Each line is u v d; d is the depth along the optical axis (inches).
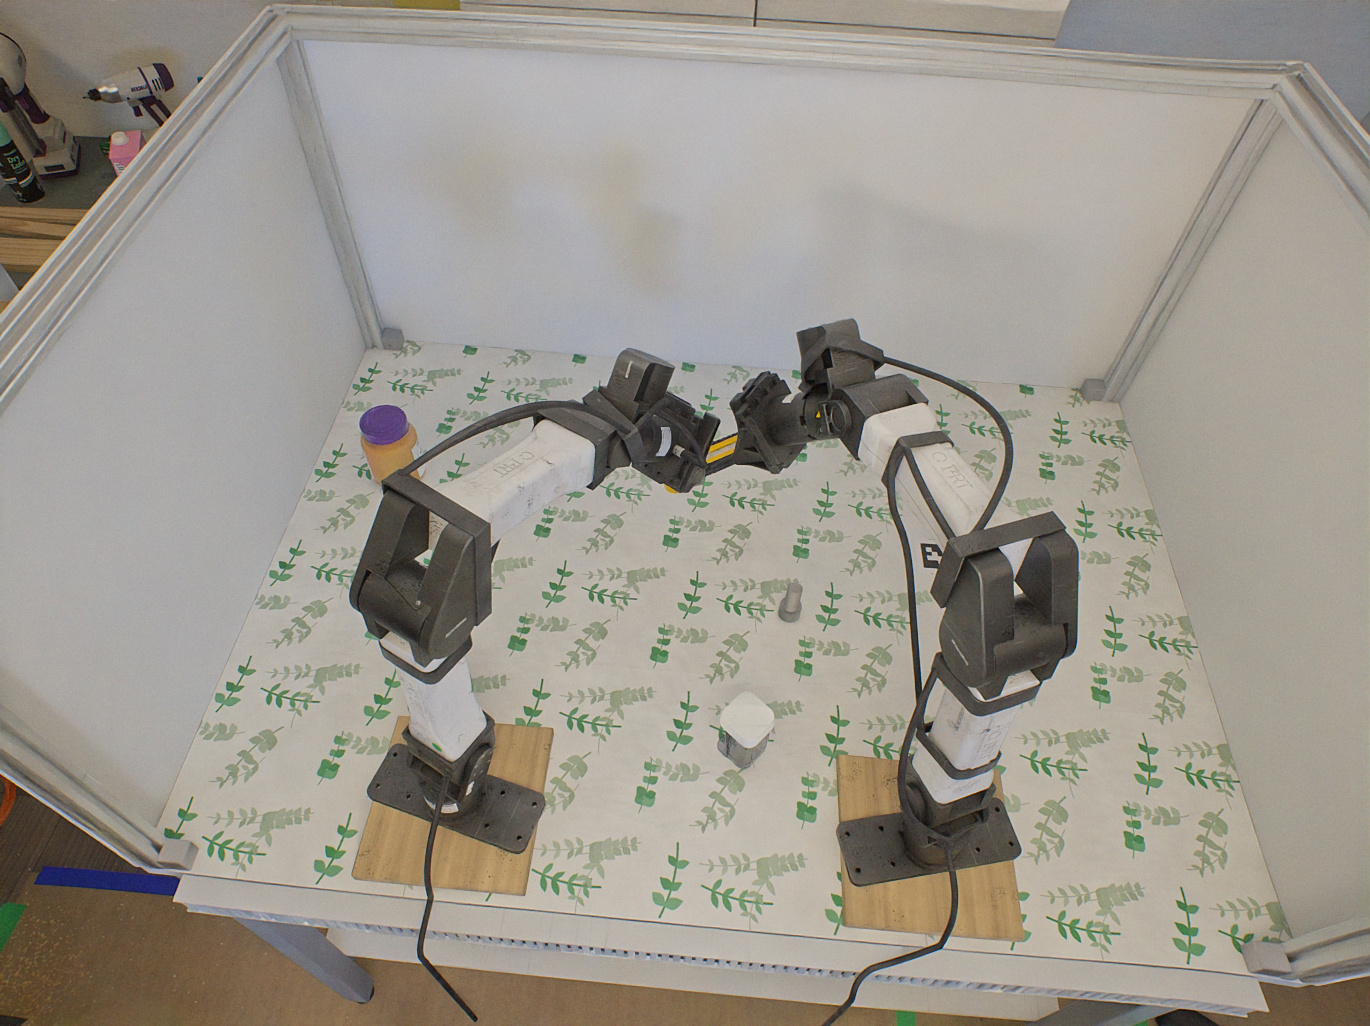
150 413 37.66
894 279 54.15
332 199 51.78
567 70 45.91
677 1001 67.13
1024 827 41.23
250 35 42.30
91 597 34.76
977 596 27.43
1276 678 40.68
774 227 52.02
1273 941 38.29
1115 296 53.78
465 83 46.90
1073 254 51.79
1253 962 37.17
